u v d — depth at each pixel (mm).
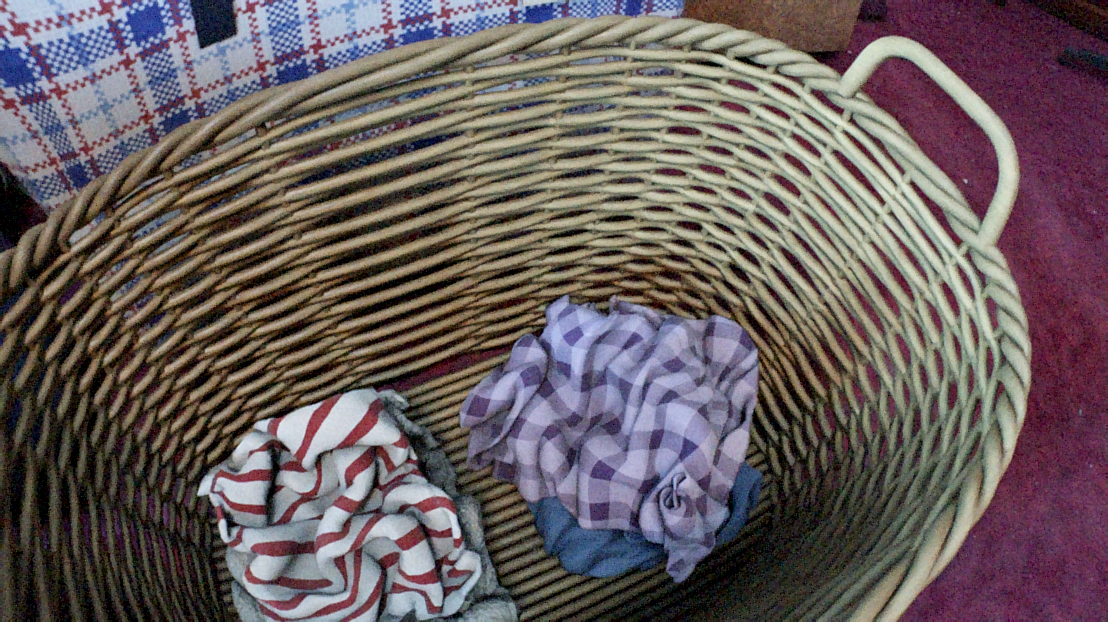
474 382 459
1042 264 615
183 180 255
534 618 375
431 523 314
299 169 291
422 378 466
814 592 209
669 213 414
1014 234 638
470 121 322
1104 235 680
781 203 601
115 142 261
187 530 339
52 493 210
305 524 297
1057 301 579
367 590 287
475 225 379
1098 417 483
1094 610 366
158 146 235
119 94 241
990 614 366
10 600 162
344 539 287
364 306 381
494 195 370
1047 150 803
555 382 353
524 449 331
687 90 342
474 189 358
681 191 400
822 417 374
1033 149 792
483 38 286
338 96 272
